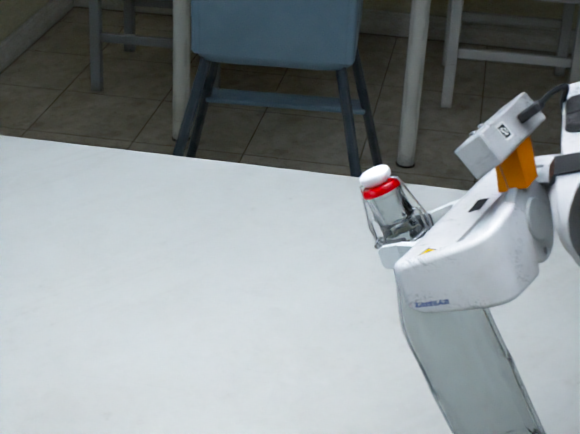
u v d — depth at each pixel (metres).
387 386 1.226
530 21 4.002
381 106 3.795
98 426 1.163
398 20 4.357
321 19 2.554
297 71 4.060
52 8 4.408
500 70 4.102
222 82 3.961
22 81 3.951
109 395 1.208
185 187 1.628
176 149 2.729
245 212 1.565
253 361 1.264
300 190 1.623
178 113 3.489
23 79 3.967
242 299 1.374
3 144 1.746
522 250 0.791
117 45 4.269
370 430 1.161
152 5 4.116
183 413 1.183
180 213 1.560
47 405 1.192
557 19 3.987
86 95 3.847
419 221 0.910
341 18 2.544
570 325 1.330
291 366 1.256
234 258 1.457
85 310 1.349
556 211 0.791
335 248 1.482
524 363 1.263
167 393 1.212
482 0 4.263
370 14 4.373
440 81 3.998
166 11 4.568
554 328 1.324
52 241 1.490
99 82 3.858
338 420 1.175
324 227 1.530
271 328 1.321
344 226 1.533
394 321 1.335
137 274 1.421
